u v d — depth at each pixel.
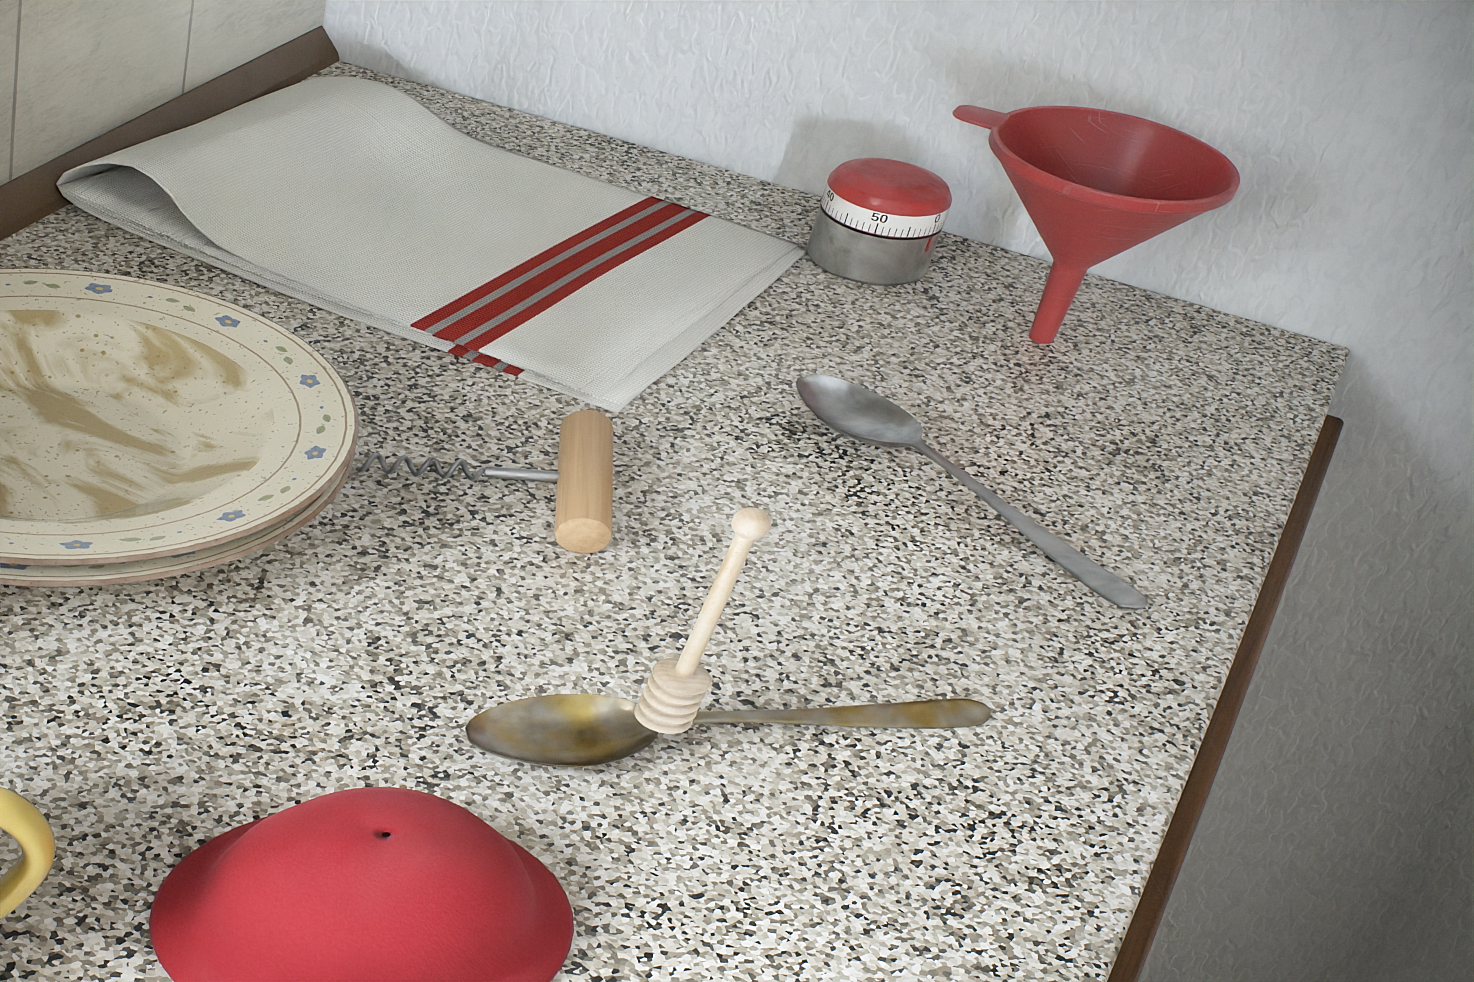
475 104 1.281
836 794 0.775
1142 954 0.781
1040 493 0.975
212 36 1.190
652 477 0.946
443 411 0.972
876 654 0.852
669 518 0.919
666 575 0.882
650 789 0.765
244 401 0.888
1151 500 0.982
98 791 0.728
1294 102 1.091
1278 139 1.105
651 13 1.215
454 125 1.250
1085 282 1.174
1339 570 1.217
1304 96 1.088
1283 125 1.100
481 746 0.762
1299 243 1.129
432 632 0.829
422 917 0.648
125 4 1.095
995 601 0.895
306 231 1.092
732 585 0.739
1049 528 0.950
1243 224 1.136
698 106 1.233
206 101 1.204
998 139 1.034
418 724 0.780
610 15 1.226
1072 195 1.000
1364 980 1.358
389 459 0.932
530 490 0.925
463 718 0.787
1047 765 0.804
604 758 0.768
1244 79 1.096
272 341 0.918
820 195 1.230
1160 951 1.414
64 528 0.786
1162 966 1.420
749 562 0.898
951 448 1.000
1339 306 1.137
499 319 1.039
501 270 1.084
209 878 0.675
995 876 0.746
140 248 1.071
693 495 0.937
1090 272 1.187
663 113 1.244
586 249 1.116
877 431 0.997
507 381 1.003
